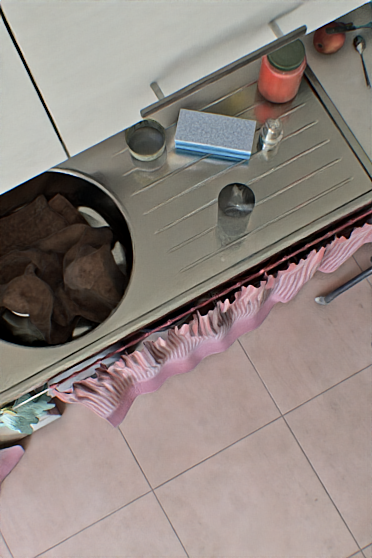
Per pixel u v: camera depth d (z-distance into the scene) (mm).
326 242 1780
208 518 2254
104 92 825
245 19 840
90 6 664
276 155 1584
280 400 2321
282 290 2182
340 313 2372
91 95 816
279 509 2258
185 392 2327
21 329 1668
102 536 2246
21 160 872
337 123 1590
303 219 1556
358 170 1576
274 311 2375
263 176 1574
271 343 2355
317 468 2280
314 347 2352
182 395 2325
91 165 1582
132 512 2259
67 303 1616
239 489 2270
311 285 2390
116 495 2268
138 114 923
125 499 2266
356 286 2389
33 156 879
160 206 1562
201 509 2259
